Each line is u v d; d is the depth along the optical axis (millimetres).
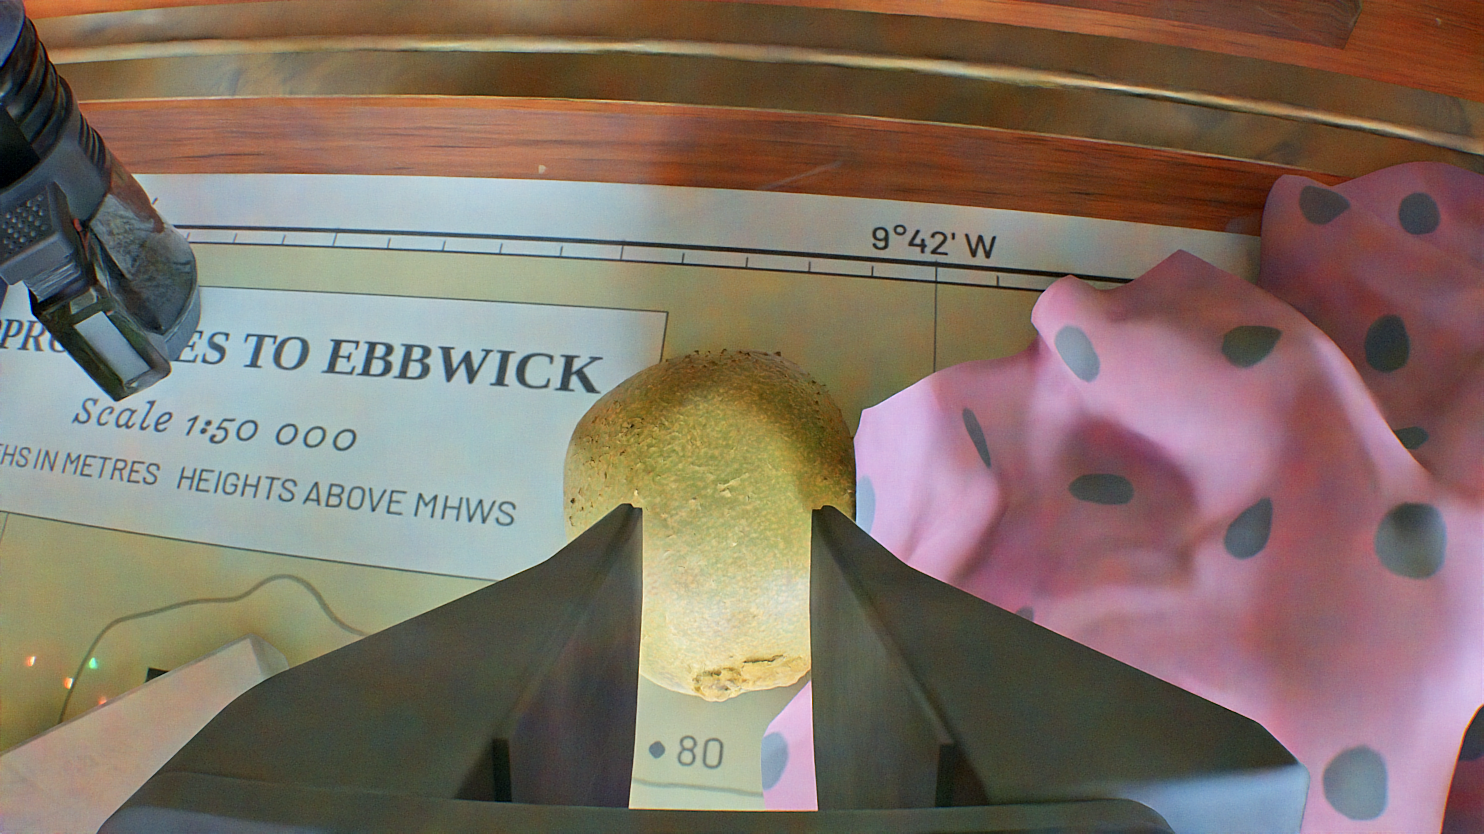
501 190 250
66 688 205
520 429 225
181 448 227
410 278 241
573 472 183
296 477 223
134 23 283
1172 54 260
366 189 252
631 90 260
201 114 267
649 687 202
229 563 215
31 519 221
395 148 257
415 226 247
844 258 238
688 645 167
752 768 195
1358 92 254
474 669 82
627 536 124
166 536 218
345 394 230
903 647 88
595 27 269
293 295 241
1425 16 267
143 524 219
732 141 253
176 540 218
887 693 88
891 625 93
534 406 227
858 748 100
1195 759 65
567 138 256
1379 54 261
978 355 228
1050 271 235
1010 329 230
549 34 269
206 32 278
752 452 171
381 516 218
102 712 185
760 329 232
